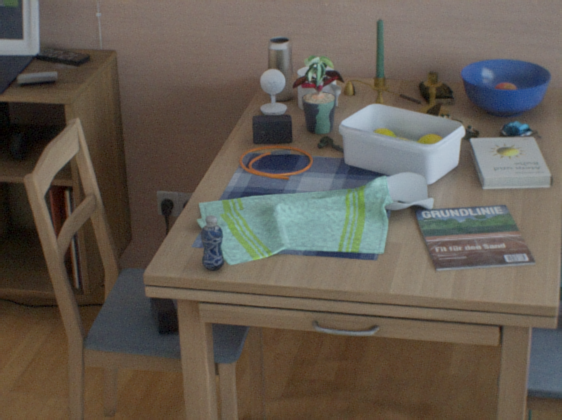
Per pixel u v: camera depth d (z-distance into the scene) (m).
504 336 2.661
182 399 3.627
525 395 2.712
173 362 3.049
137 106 3.953
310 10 3.704
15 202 4.161
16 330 3.991
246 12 3.748
